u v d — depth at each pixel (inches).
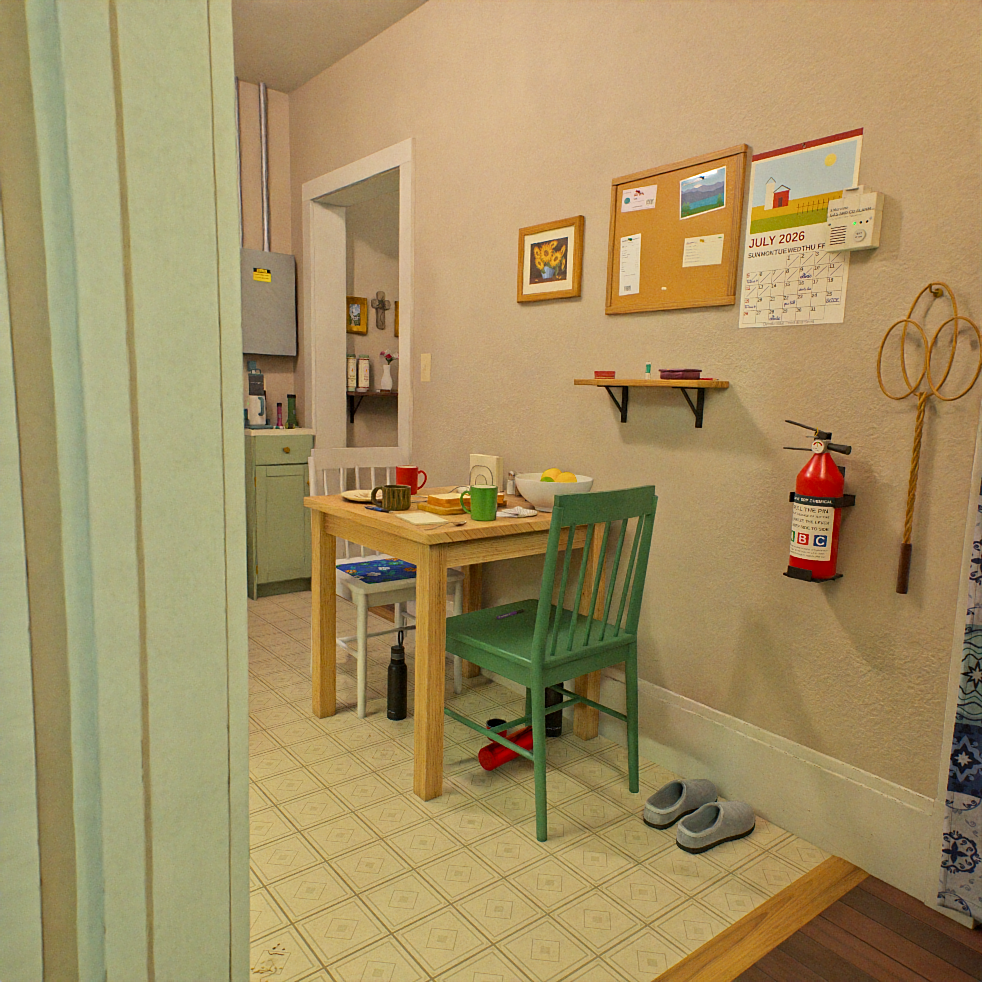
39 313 21.06
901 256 67.70
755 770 81.74
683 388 81.97
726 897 68.85
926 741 68.85
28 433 21.25
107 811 23.40
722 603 84.37
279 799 82.54
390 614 148.19
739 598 82.64
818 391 74.24
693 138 83.44
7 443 19.55
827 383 73.50
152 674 24.13
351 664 122.01
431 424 126.56
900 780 70.87
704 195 82.20
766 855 75.21
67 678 22.65
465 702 108.56
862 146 69.74
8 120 20.16
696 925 65.18
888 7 67.50
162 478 23.55
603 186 93.85
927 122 65.56
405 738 97.15
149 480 23.32
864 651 72.52
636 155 89.61
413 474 103.44
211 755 25.67
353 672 118.68
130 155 21.95
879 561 70.84
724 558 83.76
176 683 24.63
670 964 60.77
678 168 84.39
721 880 71.16
